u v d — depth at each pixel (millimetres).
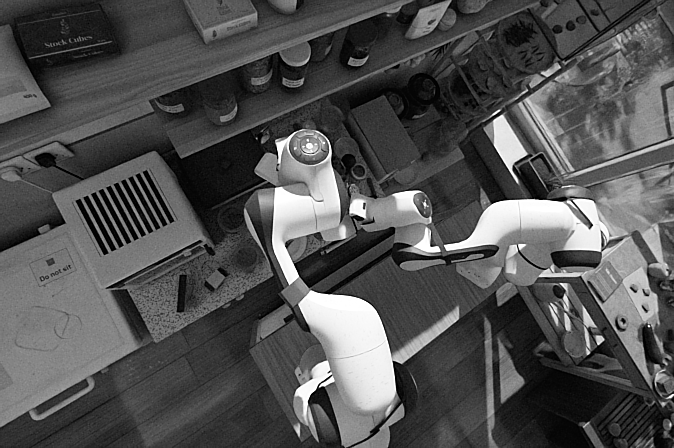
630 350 1695
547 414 2347
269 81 947
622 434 1909
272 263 558
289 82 919
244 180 1240
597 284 1710
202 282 1245
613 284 1731
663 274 1745
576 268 804
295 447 1980
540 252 1018
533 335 2439
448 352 2282
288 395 1223
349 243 2280
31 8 569
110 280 924
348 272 2089
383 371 542
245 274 1282
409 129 1993
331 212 582
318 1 710
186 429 1883
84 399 1811
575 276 1779
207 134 910
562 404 2100
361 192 1444
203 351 1974
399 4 769
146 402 1867
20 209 1100
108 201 960
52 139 882
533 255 1047
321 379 927
